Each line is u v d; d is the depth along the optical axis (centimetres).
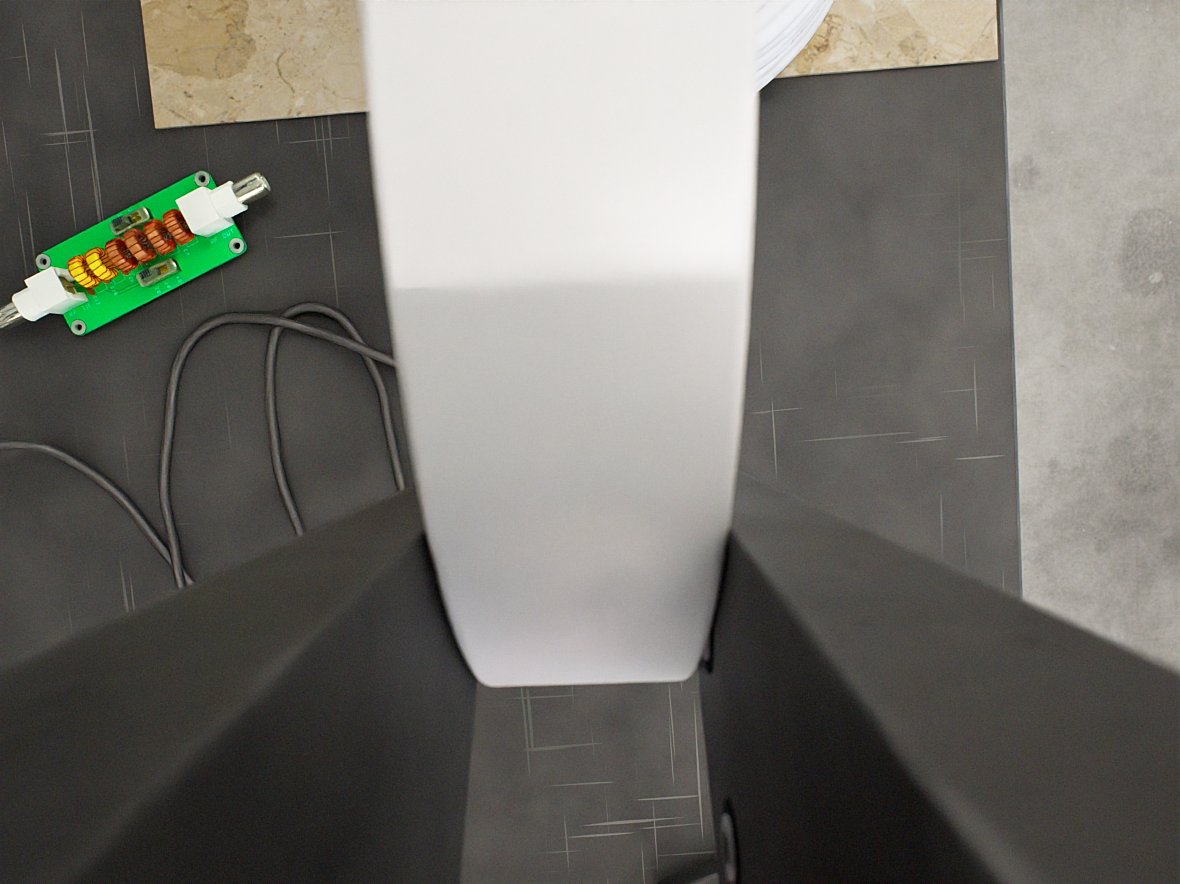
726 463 6.4
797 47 31.2
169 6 33.6
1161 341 119.5
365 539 6.9
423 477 6.4
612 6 5.1
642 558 7.0
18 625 36.1
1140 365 119.9
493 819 36.7
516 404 6.1
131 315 34.9
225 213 33.2
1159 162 117.4
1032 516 121.9
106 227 34.2
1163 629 123.2
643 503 6.6
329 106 33.9
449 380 6.0
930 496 35.2
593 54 5.2
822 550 6.1
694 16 5.2
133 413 35.3
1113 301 119.1
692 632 8.1
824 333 34.7
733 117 5.3
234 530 35.7
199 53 33.8
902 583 5.2
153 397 35.2
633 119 5.3
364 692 5.3
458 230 5.5
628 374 6.0
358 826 5.1
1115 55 116.2
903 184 34.1
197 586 5.6
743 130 5.3
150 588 35.9
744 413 35.0
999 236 34.3
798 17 29.0
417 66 5.2
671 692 36.1
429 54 5.2
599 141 5.3
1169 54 116.1
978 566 35.5
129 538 35.7
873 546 6.2
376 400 35.1
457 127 5.3
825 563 5.7
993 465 35.1
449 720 8.0
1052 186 117.8
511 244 5.6
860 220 34.3
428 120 5.3
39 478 35.6
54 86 34.1
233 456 35.4
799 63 33.6
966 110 33.9
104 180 34.4
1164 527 121.9
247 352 35.0
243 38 33.7
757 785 5.9
